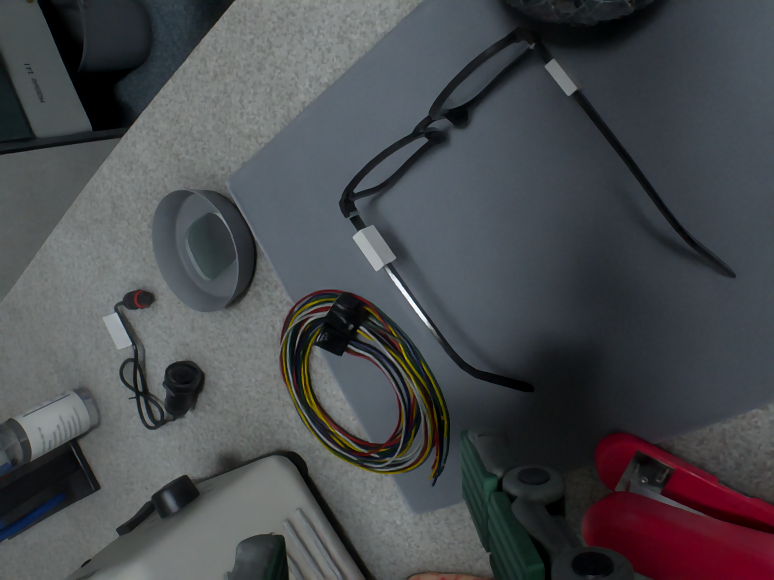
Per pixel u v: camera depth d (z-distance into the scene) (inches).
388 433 14.66
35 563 27.22
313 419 15.57
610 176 10.94
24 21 56.27
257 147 15.16
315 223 14.55
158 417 19.74
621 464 11.55
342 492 16.01
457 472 13.86
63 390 23.06
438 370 13.58
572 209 11.40
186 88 16.03
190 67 15.81
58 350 22.55
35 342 23.50
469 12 11.67
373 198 13.59
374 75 12.98
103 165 18.54
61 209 49.21
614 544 9.77
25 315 23.50
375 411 14.73
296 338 15.39
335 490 16.13
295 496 15.34
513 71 11.46
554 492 5.09
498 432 6.37
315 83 13.92
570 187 11.34
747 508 10.51
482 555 14.13
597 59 10.68
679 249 10.60
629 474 11.48
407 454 14.36
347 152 13.70
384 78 12.87
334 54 13.51
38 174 49.00
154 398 19.61
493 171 12.04
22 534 27.49
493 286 12.52
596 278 11.42
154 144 17.09
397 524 15.27
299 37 13.90
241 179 15.49
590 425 12.03
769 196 9.76
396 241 13.50
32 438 19.44
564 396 12.19
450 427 13.72
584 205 11.27
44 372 23.63
